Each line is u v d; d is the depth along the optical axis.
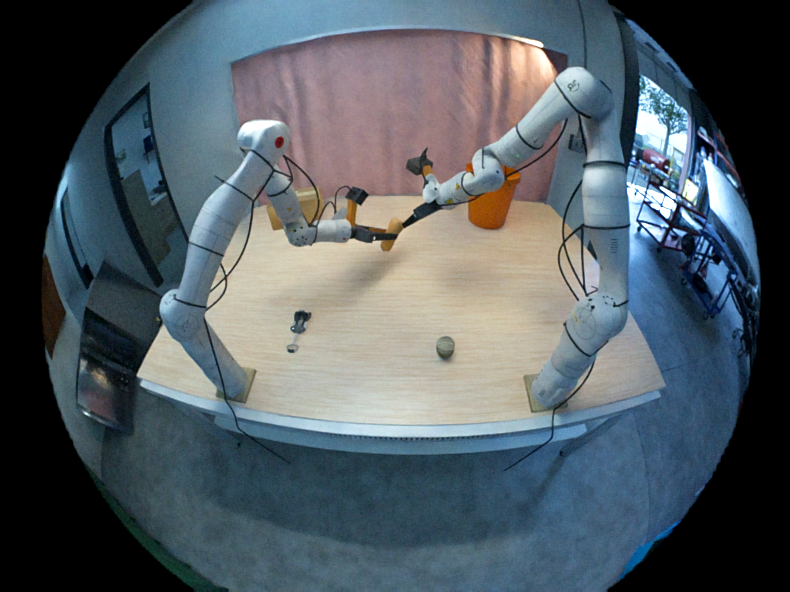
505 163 0.513
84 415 0.727
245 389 0.642
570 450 1.042
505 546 0.814
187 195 1.573
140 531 0.366
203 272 0.440
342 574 0.738
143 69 0.651
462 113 1.195
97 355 1.111
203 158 1.390
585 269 1.015
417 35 0.901
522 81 1.033
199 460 1.086
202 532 0.741
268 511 0.951
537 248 1.126
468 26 0.884
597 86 0.252
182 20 0.447
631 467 0.944
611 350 0.705
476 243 1.150
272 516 0.934
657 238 2.623
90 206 1.395
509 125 1.210
